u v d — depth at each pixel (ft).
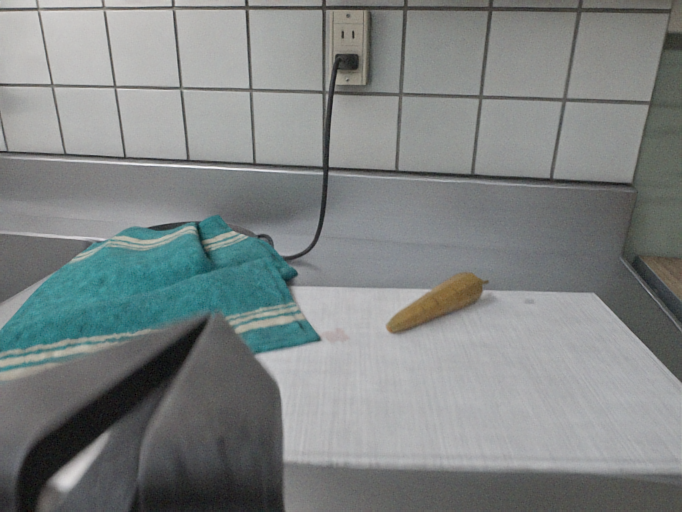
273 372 1.353
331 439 1.124
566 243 2.189
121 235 2.090
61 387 0.287
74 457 0.265
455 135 2.173
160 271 1.767
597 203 2.104
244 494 0.223
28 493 0.230
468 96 2.115
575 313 1.679
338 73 2.073
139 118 2.390
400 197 2.240
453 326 1.591
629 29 1.916
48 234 2.348
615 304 1.772
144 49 2.263
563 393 1.285
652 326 1.632
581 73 2.001
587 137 2.085
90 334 1.464
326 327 1.575
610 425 1.176
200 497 0.223
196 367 0.323
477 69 2.061
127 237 2.082
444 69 2.082
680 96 1.990
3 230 2.388
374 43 2.091
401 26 2.049
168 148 2.422
